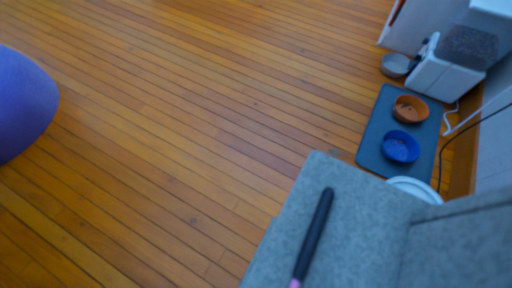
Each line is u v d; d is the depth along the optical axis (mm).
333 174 216
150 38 1102
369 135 846
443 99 913
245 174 767
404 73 954
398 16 957
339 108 909
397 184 657
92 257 640
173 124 861
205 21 1173
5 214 693
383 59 1013
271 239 189
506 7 640
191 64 1019
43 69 991
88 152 799
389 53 1008
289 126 864
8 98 724
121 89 942
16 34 1102
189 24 1159
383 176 763
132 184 745
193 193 733
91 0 1250
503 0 657
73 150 802
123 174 761
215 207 712
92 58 1029
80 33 1113
